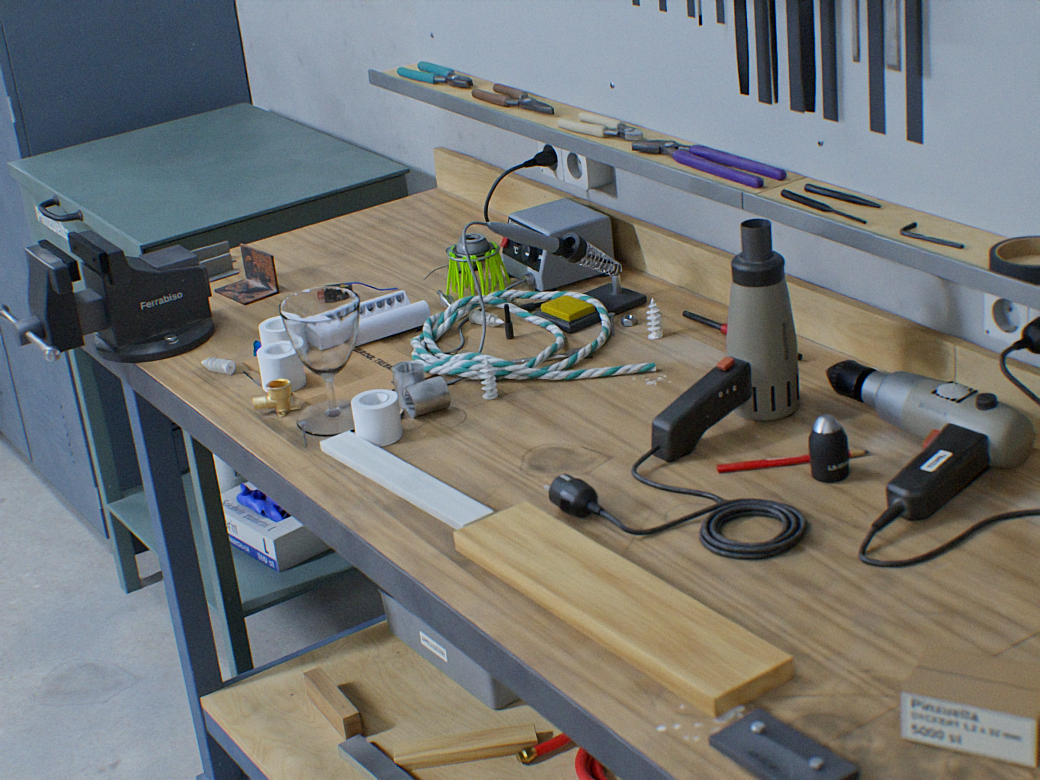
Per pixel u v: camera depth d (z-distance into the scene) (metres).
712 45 2.274
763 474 1.970
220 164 3.196
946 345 2.073
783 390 2.066
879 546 1.803
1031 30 1.819
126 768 3.139
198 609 2.910
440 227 2.847
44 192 3.200
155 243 2.842
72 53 3.448
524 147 2.809
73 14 3.427
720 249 2.446
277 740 2.824
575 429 2.123
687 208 2.483
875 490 1.910
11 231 3.691
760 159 2.261
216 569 3.113
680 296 2.472
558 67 2.597
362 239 2.833
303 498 2.044
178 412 2.348
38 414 3.974
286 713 2.891
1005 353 1.871
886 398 2.005
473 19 2.762
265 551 3.296
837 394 2.135
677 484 1.970
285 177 3.082
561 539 1.840
